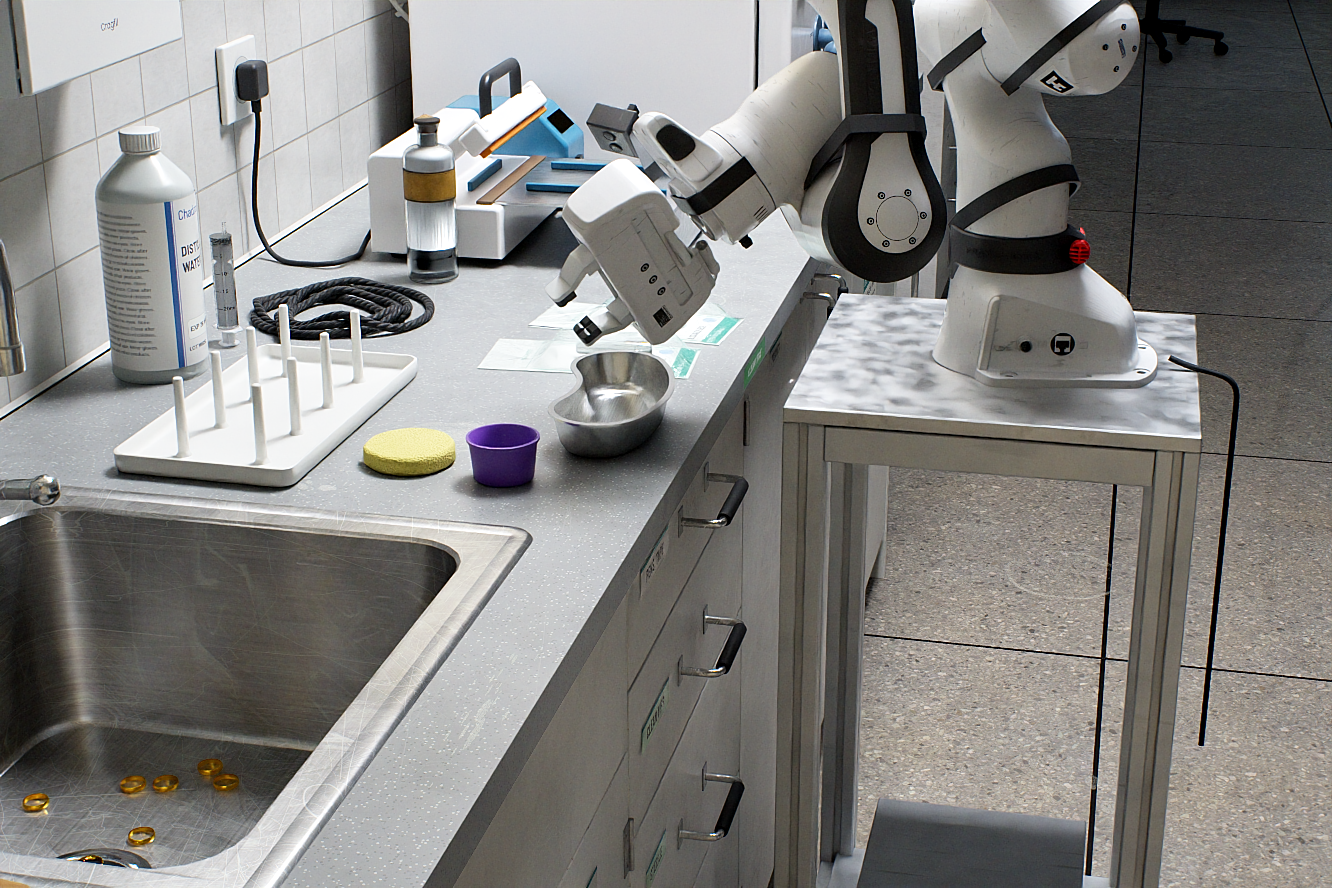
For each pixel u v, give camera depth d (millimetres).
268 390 1851
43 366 1866
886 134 1625
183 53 2090
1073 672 3295
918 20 2016
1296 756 3040
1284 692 3230
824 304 2638
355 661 1581
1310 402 4504
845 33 1626
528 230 2337
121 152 1978
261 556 1574
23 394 1836
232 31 2198
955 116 1994
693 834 1953
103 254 1853
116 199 1821
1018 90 2003
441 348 1978
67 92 1870
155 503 1605
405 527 1559
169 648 1616
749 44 2471
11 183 1788
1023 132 1976
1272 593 3575
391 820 1167
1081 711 3172
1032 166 1963
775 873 2132
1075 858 2319
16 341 1288
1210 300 5232
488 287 2173
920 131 1625
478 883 1312
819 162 1677
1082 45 1858
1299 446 4250
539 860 1456
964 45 1958
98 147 1934
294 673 1597
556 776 1485
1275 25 9252
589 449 1690
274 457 1694
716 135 1690
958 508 3939
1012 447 1915
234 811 1521
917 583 3616
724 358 1948
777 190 1693
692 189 1686
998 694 3225
